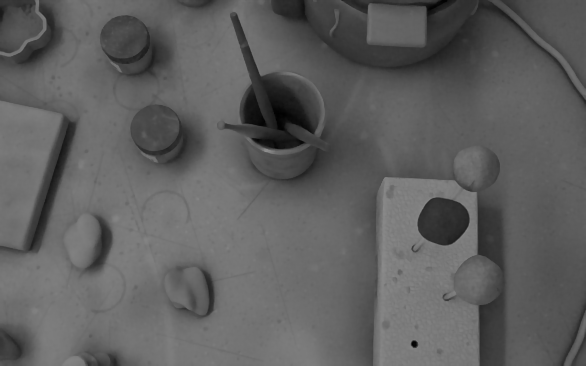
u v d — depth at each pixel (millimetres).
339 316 597
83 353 548
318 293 602
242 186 625
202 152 633
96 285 601
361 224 618
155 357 587
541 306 602
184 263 607
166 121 603
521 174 632
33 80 648
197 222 617
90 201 620
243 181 627
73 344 588
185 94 647
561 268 611
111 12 667
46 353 586
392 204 572
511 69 658
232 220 617
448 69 657
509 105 649
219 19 667
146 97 646
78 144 633
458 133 641
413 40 558
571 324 598
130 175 627
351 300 601
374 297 595
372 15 563
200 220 617
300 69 655
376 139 638
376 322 575
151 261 607
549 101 650
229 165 630
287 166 580
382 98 649
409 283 555
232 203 621
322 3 591
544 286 606
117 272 604
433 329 547
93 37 660
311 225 617
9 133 616
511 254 613
